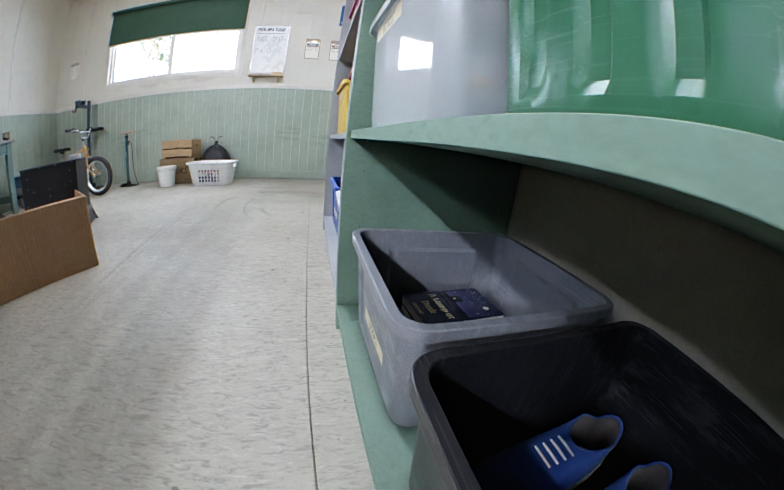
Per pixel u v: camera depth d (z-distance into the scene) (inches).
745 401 8.12
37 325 18.37
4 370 11.45
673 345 12.72
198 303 30.61
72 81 70.37
